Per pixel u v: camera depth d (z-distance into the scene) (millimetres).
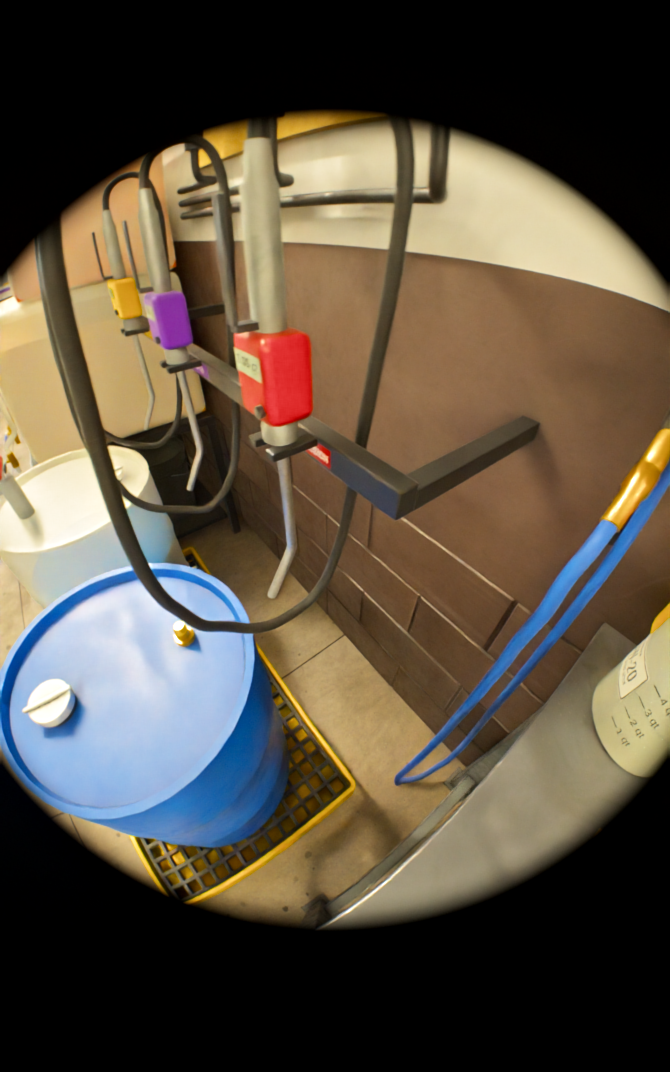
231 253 543
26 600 1593
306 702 1296
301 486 1227
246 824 791
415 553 865
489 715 745
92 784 449
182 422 1443
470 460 419
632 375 375
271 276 307
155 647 621
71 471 1035
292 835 896
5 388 986
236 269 974
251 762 625
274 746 783
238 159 743
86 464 1062
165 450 1698
